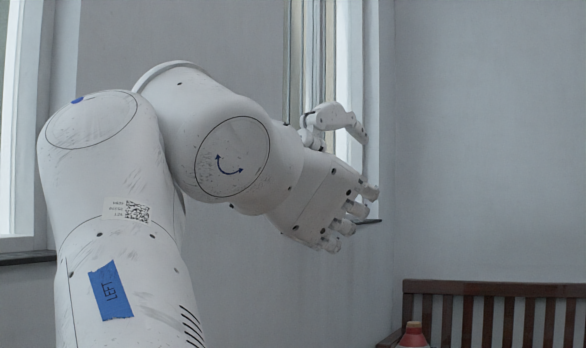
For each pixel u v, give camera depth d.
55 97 1.384
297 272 2.406
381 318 3.369
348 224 0.683
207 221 1.850
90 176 0.431
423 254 3.505
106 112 0.475
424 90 3.524
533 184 3.306
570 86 3.244
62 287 0.381
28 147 1.357
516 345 3.309
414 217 3.528
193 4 1.775
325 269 2.654
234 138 0.489
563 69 3.258
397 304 3.547
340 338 2.821
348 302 2.907
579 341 3.188
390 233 3.494
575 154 3.230
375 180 3.300
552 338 3.205
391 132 3.503
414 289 3.460
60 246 0.414
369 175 3.311
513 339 3.316
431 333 3.475
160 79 0.523
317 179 0.603
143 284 0.366
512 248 3.336
